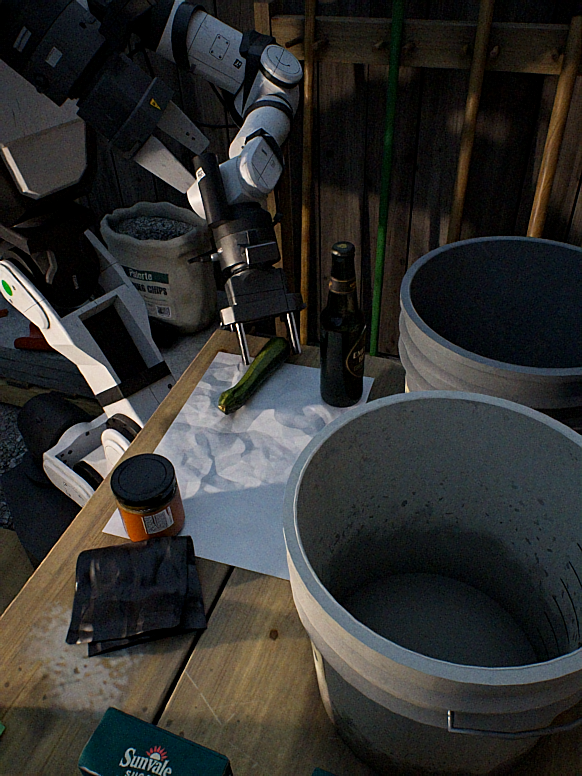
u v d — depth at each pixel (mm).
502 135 1641
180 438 868
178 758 406
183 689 616
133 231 1946
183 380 960
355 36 1489
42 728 594
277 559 719
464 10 1501
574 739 569
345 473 565
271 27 1540
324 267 2070
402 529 650
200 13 1044
